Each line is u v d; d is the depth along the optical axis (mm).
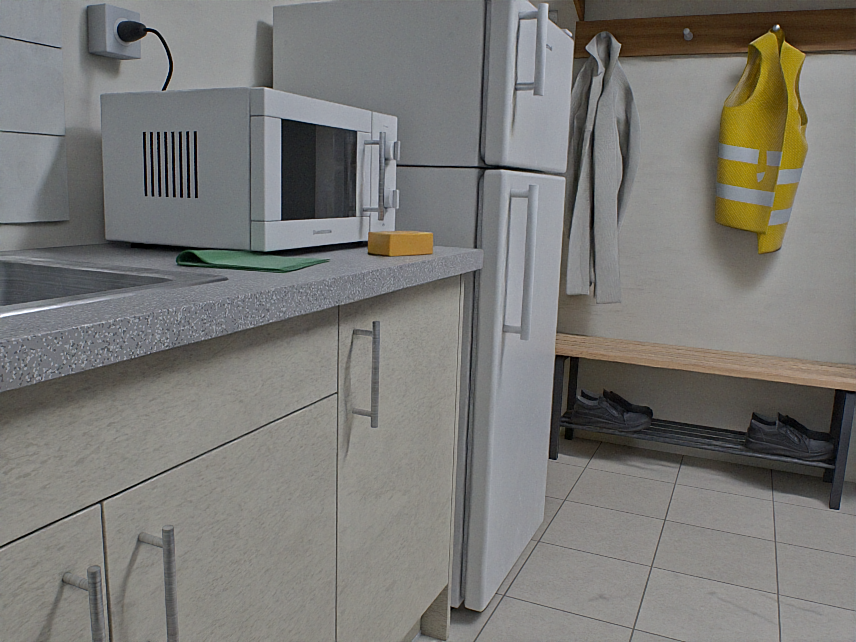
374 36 1603
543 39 1487
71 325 603
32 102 1198
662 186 2797
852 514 2388
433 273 1275
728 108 2539
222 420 849
